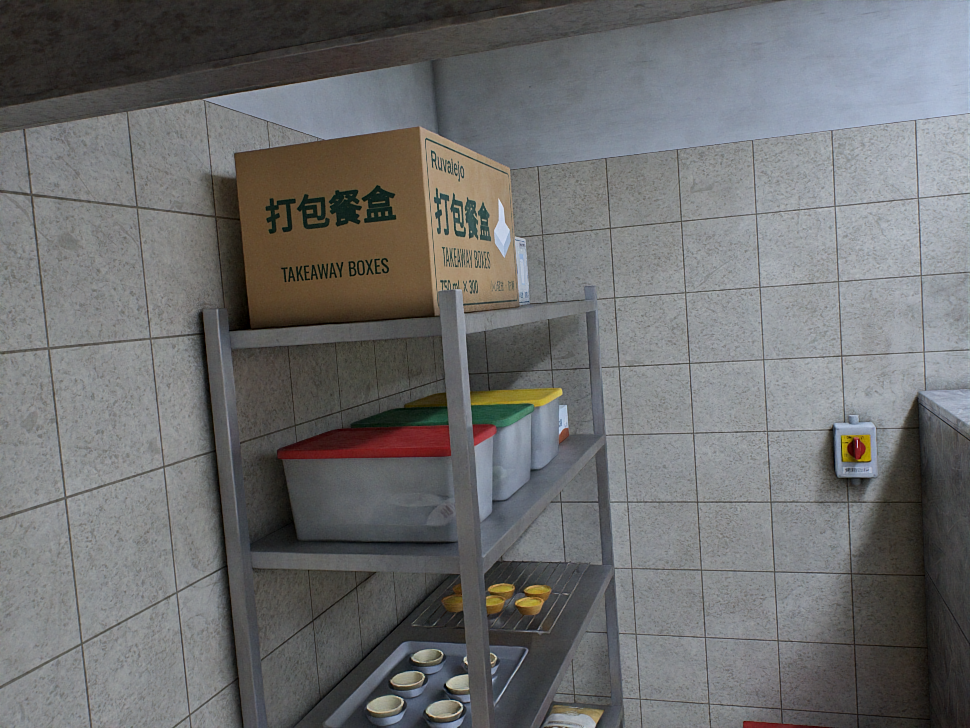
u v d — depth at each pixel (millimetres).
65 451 1143
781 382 2355
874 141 2231
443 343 1299
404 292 1375
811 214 2293
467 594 1325
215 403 1431
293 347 1717
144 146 1322
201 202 1453
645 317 2450
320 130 1871
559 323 2527
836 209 2273
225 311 1435
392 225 1370
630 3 483
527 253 2537
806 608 2390
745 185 2336
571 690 2622
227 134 1535
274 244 1437
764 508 2400
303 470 1731
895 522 2301
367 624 1971
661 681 2534
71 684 1133
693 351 2418
